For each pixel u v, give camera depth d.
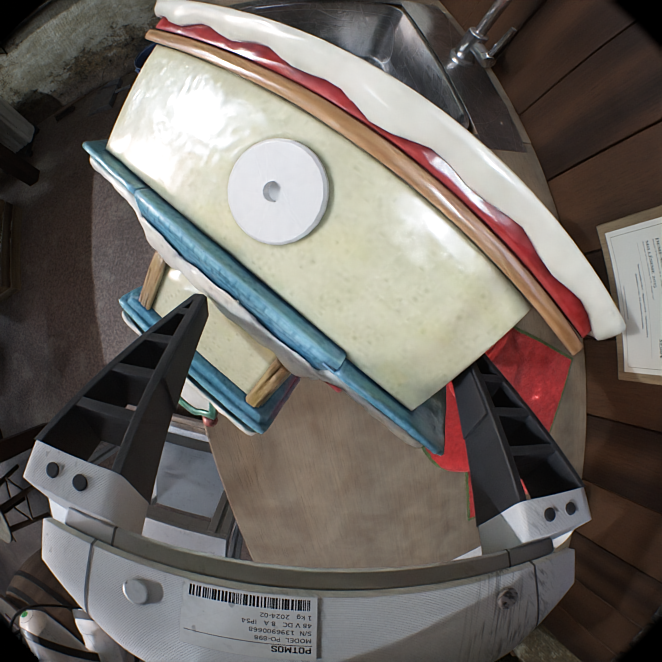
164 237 0.112
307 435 0.384
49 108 1.033
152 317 0.139
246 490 0.375
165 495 0.990
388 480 0.396
